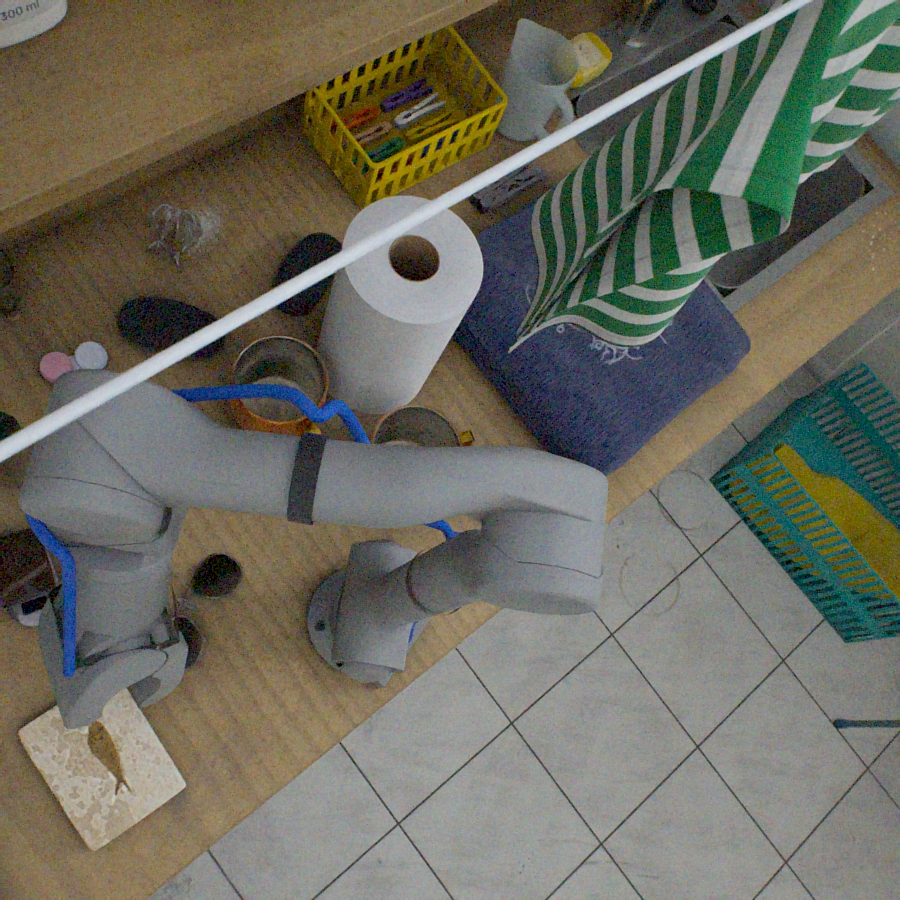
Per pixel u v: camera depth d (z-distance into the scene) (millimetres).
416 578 592
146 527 410
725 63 333
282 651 846
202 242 950
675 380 981
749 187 271
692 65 243
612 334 492
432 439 923
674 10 1226
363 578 748
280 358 900
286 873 1601
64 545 467
